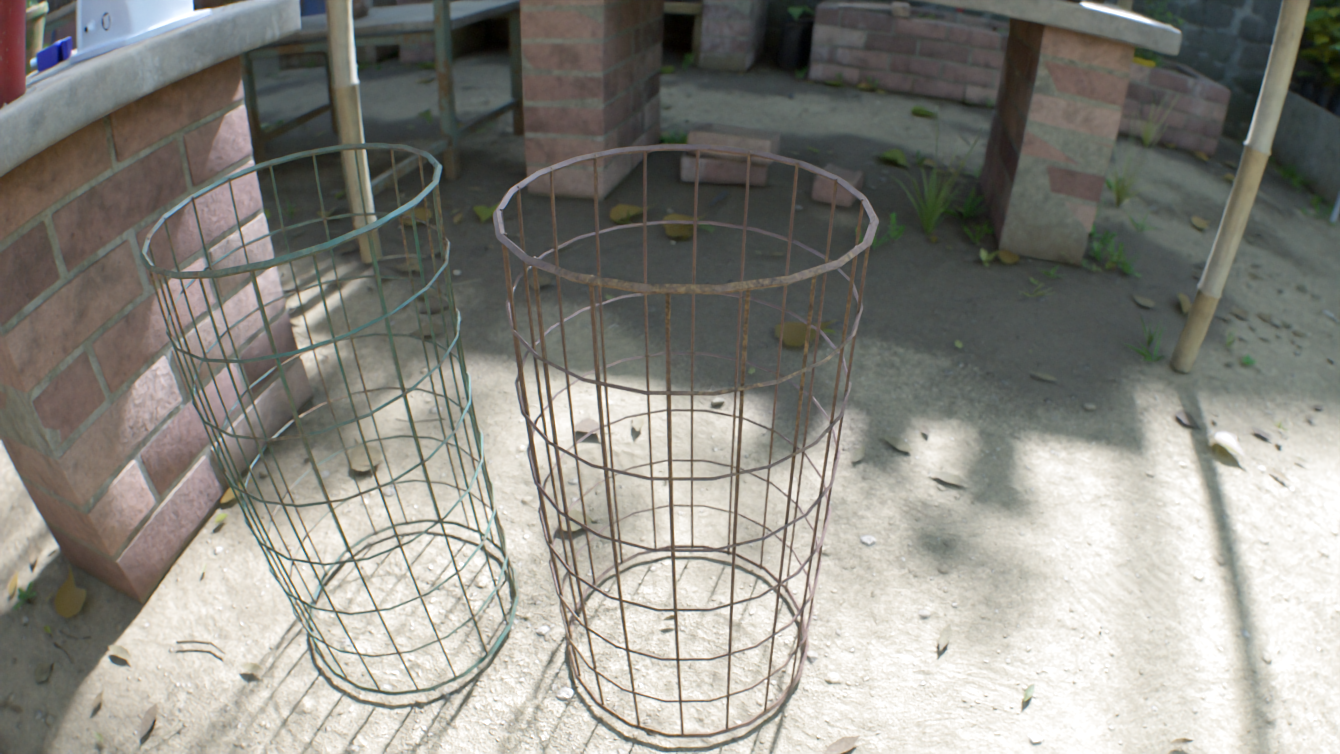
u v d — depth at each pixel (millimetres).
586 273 1472
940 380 1264
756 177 1912
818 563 704
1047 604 882
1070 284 1646
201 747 571
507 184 1856
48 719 507
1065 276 1680
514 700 711
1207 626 858
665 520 947
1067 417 1214
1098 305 1575
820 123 2531
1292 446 1207
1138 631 852
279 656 692
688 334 1314
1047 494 1052
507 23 3642
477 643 762
